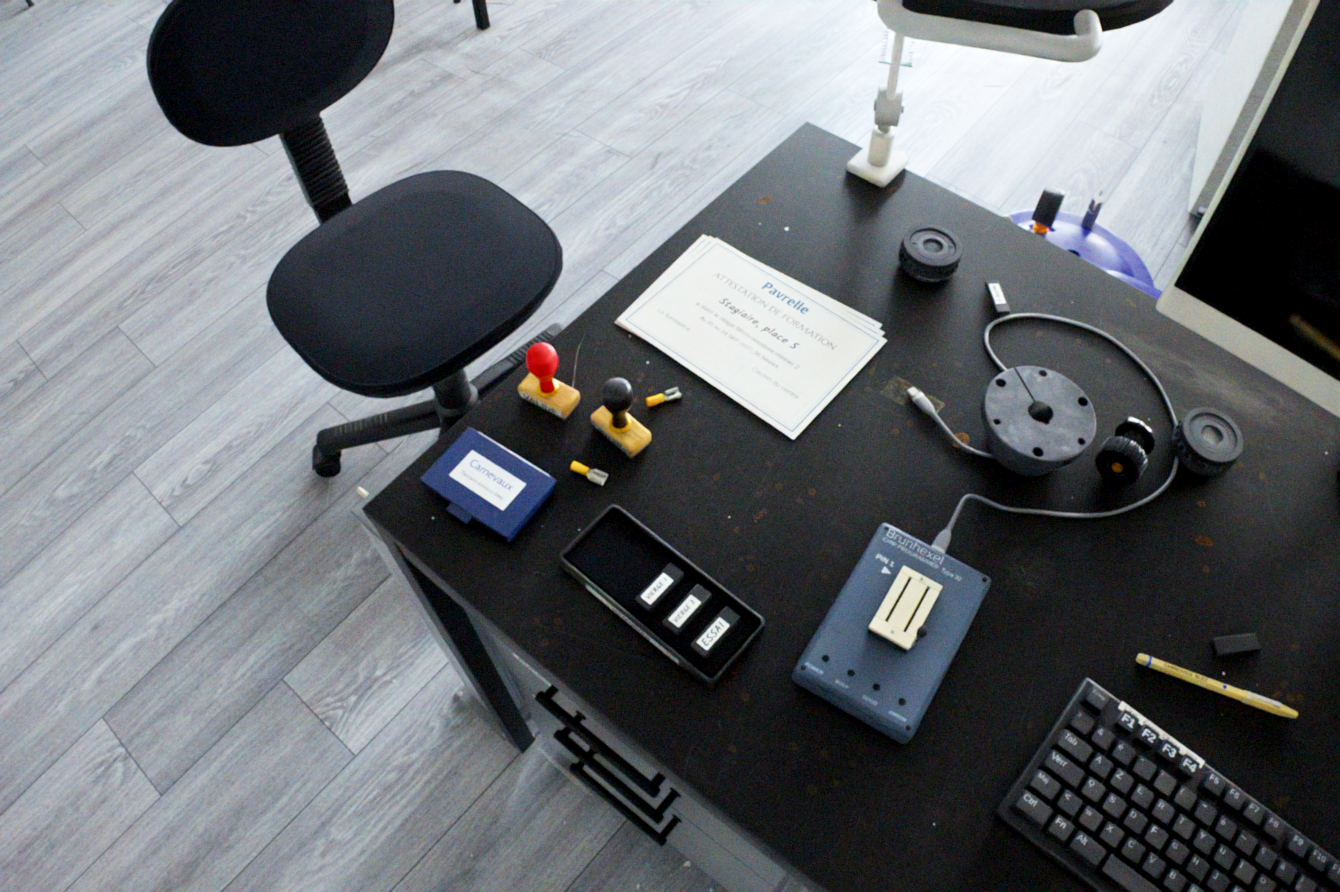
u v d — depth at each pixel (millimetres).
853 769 633
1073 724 626
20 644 1451
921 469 778
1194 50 2459
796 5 2555
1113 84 2339
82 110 2392
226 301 1918
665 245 939
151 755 1345
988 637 688
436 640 1198
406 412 1585
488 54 2433
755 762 638
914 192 983
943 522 748
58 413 1750
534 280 1292
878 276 910
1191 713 644
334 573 1539
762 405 818
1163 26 2532
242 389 1775
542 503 760
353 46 1234
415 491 774
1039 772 607
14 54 2628
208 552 1563
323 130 1336
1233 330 686
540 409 822
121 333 1874
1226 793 589
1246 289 653
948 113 2248
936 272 885
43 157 2271
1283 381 681
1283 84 533
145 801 1301
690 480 777
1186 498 754
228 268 1977
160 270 1983
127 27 2658
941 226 951
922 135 2195
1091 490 762
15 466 1674
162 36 1033
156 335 1867
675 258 928
